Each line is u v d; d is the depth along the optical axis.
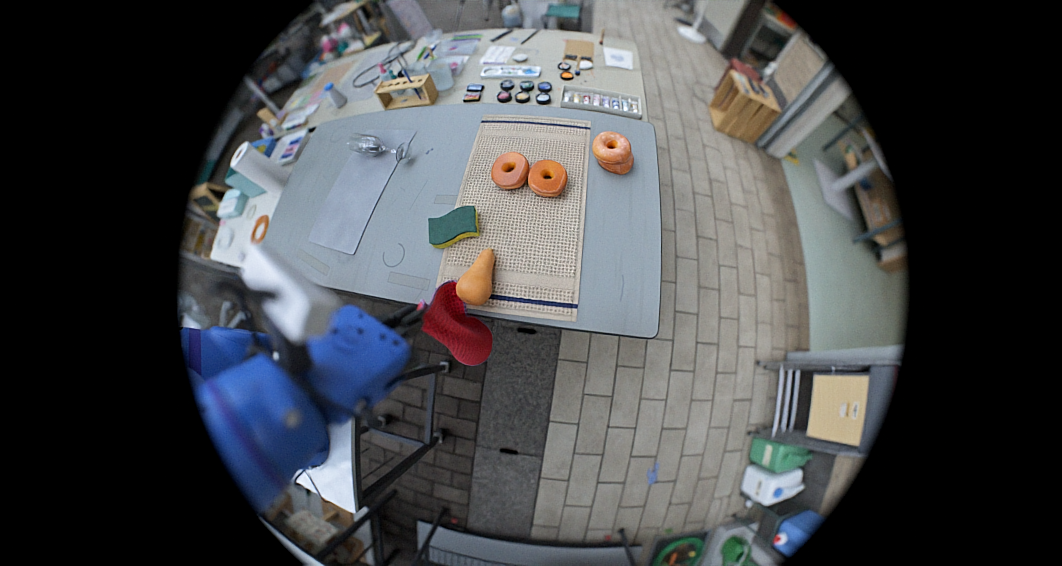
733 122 1.548
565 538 0.984
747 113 1.275
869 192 1.237
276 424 0.101
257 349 0.124
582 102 0.675
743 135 1.475
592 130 0.604
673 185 1.405
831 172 1.498
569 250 0.527
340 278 0.521
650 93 1.598
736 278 1.279
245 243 0.597
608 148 0.521
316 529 0.594
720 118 1.550
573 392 1.163
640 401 1.151
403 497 1.024
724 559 0.827
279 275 0.104
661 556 0.917
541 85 0.690
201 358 0.195
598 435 1.115
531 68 0.712
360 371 0.182
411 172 0.580
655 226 0.543
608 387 1.166
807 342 1.183
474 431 1.121
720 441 1.083
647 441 1.102
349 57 0.828
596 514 1.016
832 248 1.331
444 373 1.182
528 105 0.626
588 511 1.022
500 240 0.533
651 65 1.698
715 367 1.174
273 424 0.099
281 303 0.102
